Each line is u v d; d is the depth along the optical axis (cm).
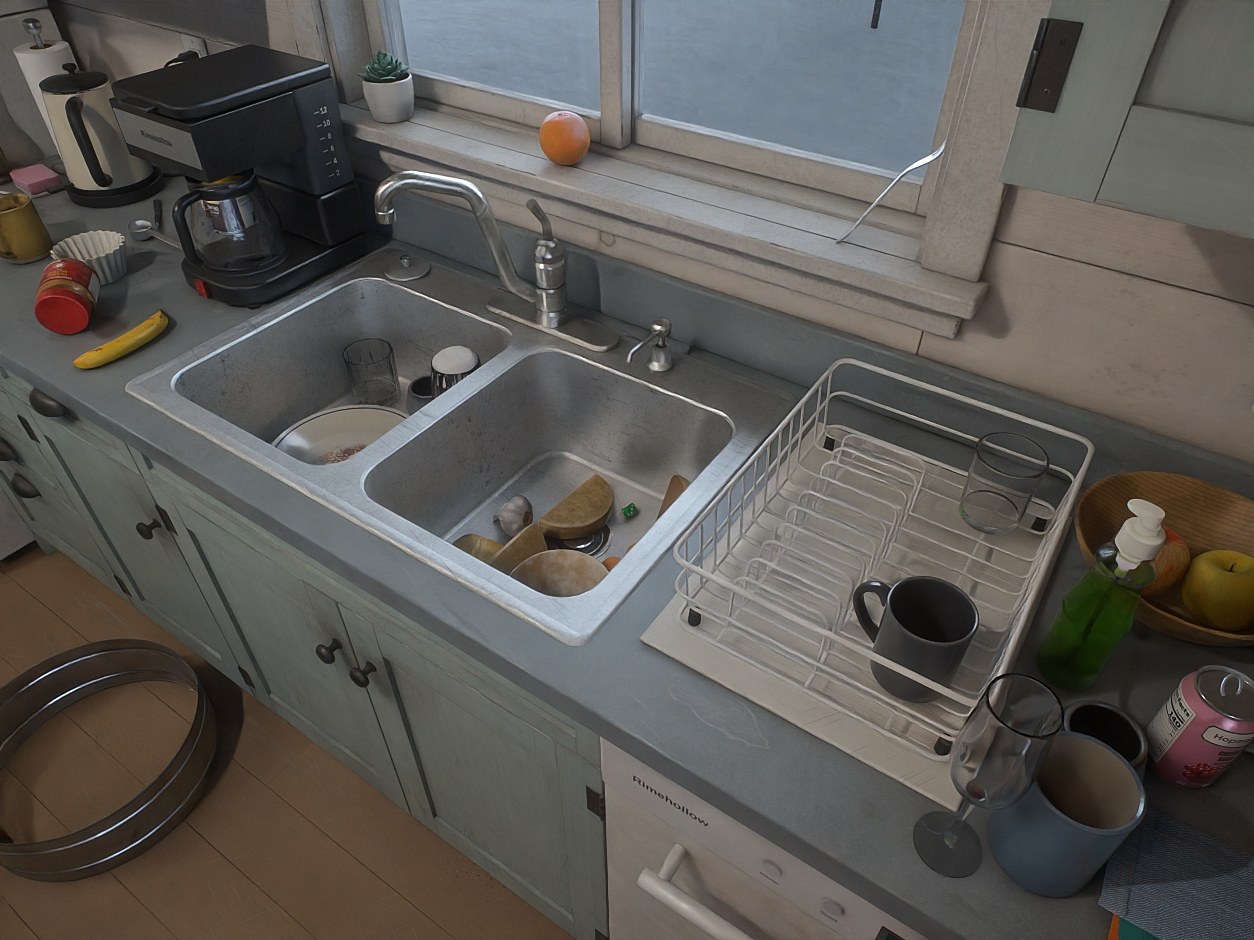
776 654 87.2
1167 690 84.9
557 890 135.4
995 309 103.4
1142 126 57.3
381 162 149.9
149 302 141.1
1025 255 97.9
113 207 168.9
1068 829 63.1
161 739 181.5
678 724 81.7
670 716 82.4
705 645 88.0
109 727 183.7
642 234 125.7
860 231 111.5
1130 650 88.5
